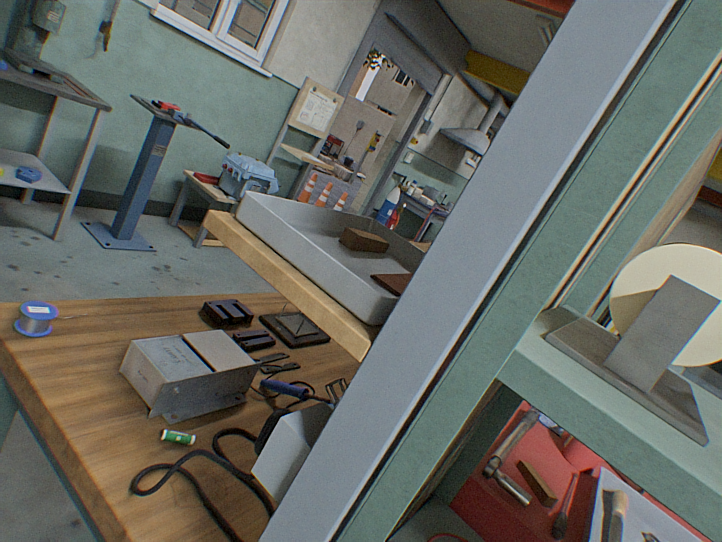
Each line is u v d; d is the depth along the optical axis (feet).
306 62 13.492
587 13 1.130
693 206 20.772
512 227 1.203
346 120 46.474
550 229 1.173
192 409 2.739
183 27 10.320
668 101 1.056
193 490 2.282
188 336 2.990
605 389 1.300
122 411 2.497
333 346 4.337
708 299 1.299
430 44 16.134
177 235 12.126
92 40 9.321
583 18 1.134
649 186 2.279
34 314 2.639
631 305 1.496
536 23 12.139
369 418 1.400
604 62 1.108
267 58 12.680
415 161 21.040
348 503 1.431
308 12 12.634
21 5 7.916
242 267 12.330
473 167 26.050
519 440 3.544
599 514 3.284
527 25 13.154
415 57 16.614
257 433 2.840
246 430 2.782
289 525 1.540
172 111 9.273
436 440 1.309
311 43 13.259
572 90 1.141
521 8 12.253
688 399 1.605
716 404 1.947
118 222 10.242
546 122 1.169
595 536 3.012
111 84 10.004
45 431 2.308
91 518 2.264
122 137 10.780
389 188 20.654
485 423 2.647
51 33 8.787
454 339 1.279
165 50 10.437
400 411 1.349
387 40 15.088
